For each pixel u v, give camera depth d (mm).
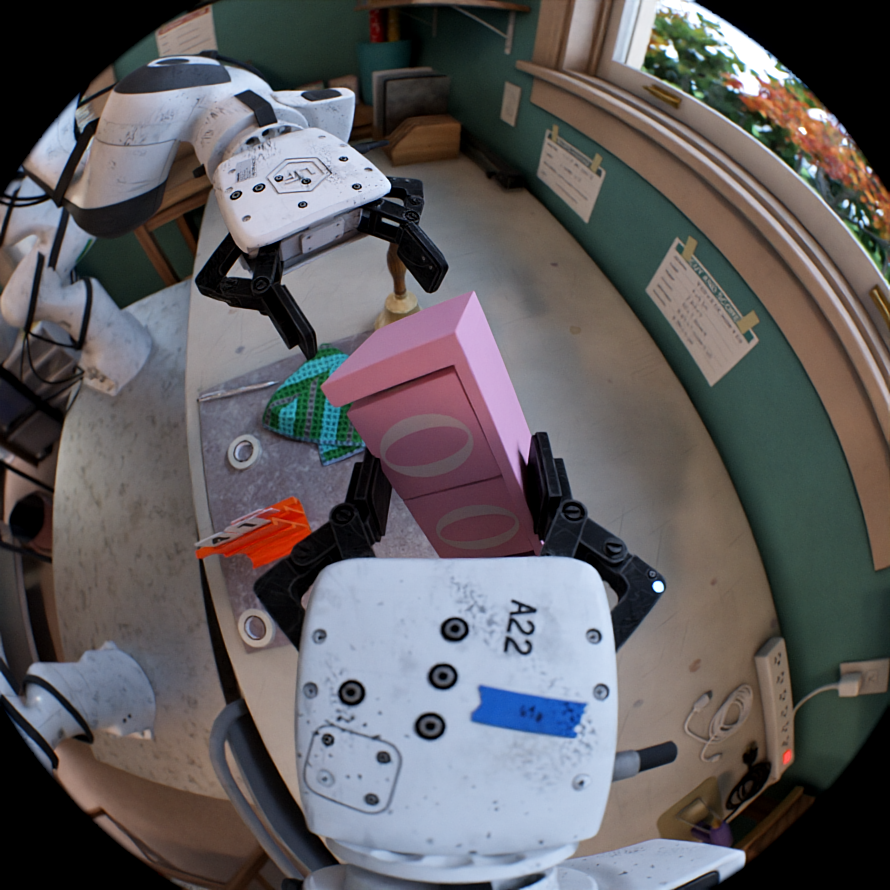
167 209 767
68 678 226
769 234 253
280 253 196
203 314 548
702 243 392
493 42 491
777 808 195
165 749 340
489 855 51
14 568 723
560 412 501
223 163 167
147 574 455
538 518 158
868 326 193
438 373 144
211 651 425
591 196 563
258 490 440
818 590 319
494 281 586
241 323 540
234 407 480
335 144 188
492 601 108
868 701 147
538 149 623
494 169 731
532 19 348
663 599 411
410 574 118
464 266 596
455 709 83
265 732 330
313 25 590
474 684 88
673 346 542
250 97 156
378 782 68
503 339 540
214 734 297
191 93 128
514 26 400
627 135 388
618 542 133
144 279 1303
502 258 609
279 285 177
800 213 245
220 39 465
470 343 141
